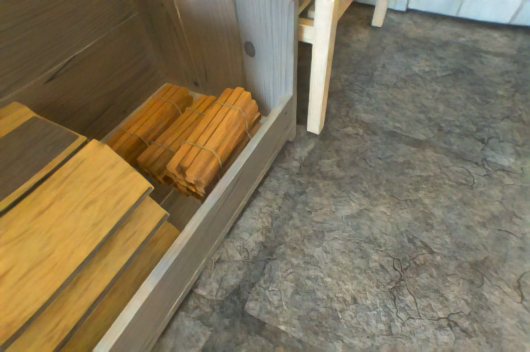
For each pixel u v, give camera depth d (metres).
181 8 0.648
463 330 0.528
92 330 0.466
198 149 0.572
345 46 1.058
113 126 0.768
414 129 0.811
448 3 1.089
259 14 0.569
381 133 0.813
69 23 0.594
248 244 0.638
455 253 0.608
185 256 0.487
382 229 0.646
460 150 0.764
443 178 0.717
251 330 0.546
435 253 0.610
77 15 0.602
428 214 0.663
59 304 0.407
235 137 0.631
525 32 1.056
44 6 0.552
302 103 0.896
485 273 0.583
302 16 1.196
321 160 0.764
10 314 0.341
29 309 0.351
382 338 0.526
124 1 0.679
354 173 0.736
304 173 0.745
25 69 0.557
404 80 0.933
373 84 0.929
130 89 0.775
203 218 0.498
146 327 0.455
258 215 0.678
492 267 0.590
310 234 0.646
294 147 0.795
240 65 0.688
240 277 0.600
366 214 0.669
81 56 0.636
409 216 0.662
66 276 0.375
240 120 0.641
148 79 0.816
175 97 0.752
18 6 0.524
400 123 0.826
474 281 0.575
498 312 0.544
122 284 0.500
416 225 0.648
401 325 0.537
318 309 0.558
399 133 0.810
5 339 0.342
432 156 0.757
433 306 0.552
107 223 0.409
